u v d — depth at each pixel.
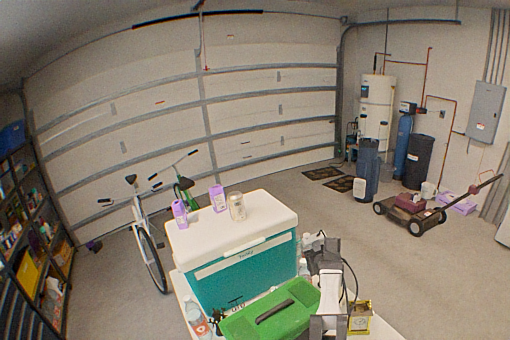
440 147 3.609
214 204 1.046
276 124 3.763
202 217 1.056
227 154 3.600
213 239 0.932
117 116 2.254
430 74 3.104
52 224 1.982
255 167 4.038
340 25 3.310
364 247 2.753
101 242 2.697
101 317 1.881
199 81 2.695
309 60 3.440
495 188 3.095
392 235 2.943
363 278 2.398
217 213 1.078
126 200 2.923
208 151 3.379
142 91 2.293
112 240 2.805
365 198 3.466
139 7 1.421
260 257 1.080
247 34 2.681
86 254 2.576
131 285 2.213
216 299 1.044
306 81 3.650
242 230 0.978
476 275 2.470
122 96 2.150
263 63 3.067
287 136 4.072
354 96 4.420
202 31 2.299
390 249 2.742
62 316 1.697
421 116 3.595
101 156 2.378
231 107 3.206
